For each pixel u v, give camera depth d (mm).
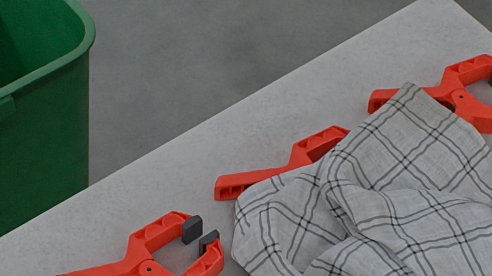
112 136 2058
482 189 1031
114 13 2230
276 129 1069
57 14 1415
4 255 983
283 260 932
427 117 1046
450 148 1028
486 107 1062
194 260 985
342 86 1101
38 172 1446
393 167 1015
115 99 2107
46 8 1435
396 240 937
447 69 1087
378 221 954
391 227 955
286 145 1059
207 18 2228
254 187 1005
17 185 1437
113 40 2189
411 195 986
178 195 1023
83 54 1335
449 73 1085
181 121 2081
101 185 1028
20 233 996
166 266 981
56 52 1470
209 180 1034
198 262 961
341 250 950
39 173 1449
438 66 1118
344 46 1130
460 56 1127
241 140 1061
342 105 1087
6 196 1438
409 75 1111
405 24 1149
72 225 1002
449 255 935
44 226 1001
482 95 1099
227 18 2229
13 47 1585
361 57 1123
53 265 979
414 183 1012
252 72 2152
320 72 1110
